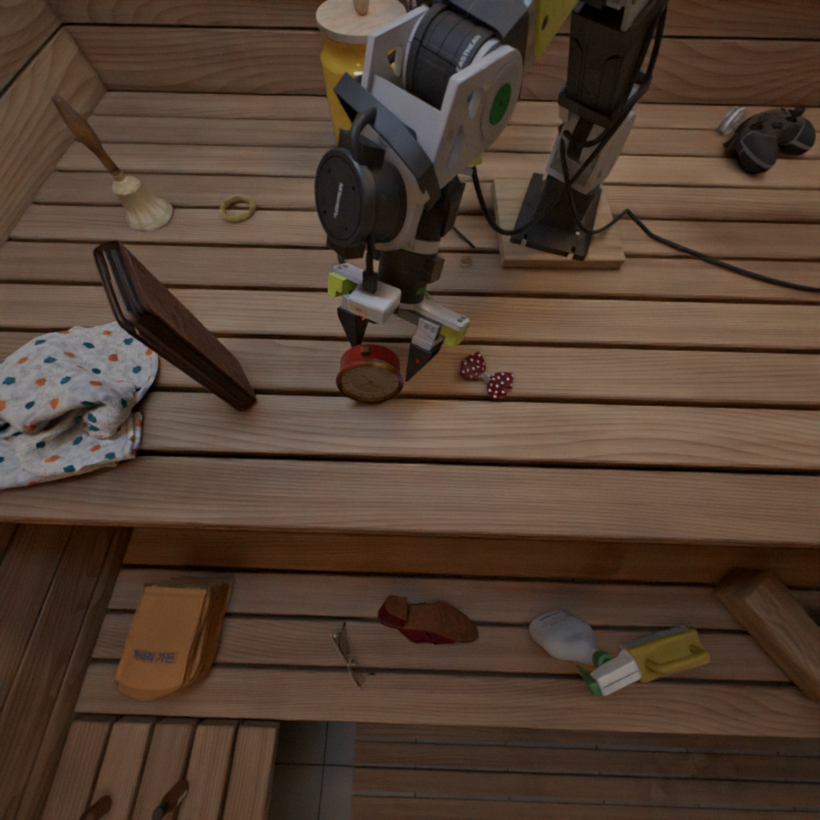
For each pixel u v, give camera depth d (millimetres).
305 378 436
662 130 645
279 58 642
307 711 659
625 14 257
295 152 614
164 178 585
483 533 366
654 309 481
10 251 518
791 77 646
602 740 986
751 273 498
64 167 595
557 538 405
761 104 687
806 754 981
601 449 401
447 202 246
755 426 413
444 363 445
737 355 452
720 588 730
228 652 695
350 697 668
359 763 968
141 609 626
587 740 986
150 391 454
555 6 192
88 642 688
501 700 667
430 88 204
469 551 772
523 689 674
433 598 735
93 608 697
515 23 181
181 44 627
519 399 442
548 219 500
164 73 668
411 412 418
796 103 684
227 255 517
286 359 446
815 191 580
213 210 555
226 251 520
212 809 605
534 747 980
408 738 990
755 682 697
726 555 771
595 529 366
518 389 431
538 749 978
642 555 770
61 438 383
